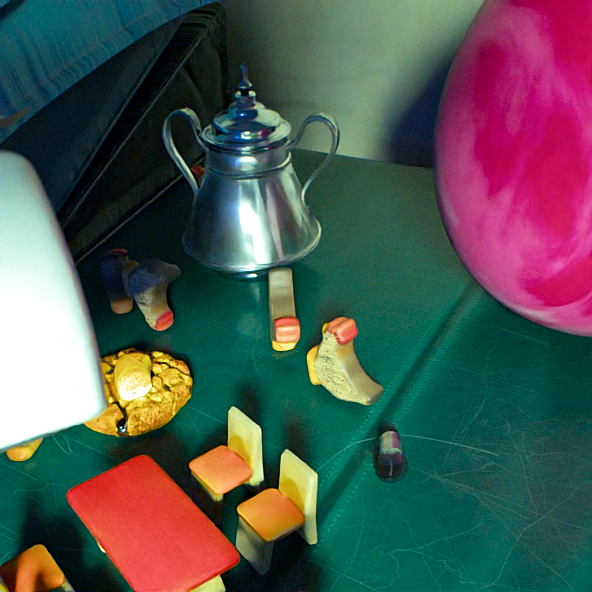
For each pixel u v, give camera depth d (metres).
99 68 0.653
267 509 0.400
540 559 0.409
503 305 0.532
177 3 0.650
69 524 0.454
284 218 0.600
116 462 0.492
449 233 0.511
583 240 0.408
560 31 0.373
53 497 0.472
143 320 0.620
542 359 0.536
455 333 0.568
